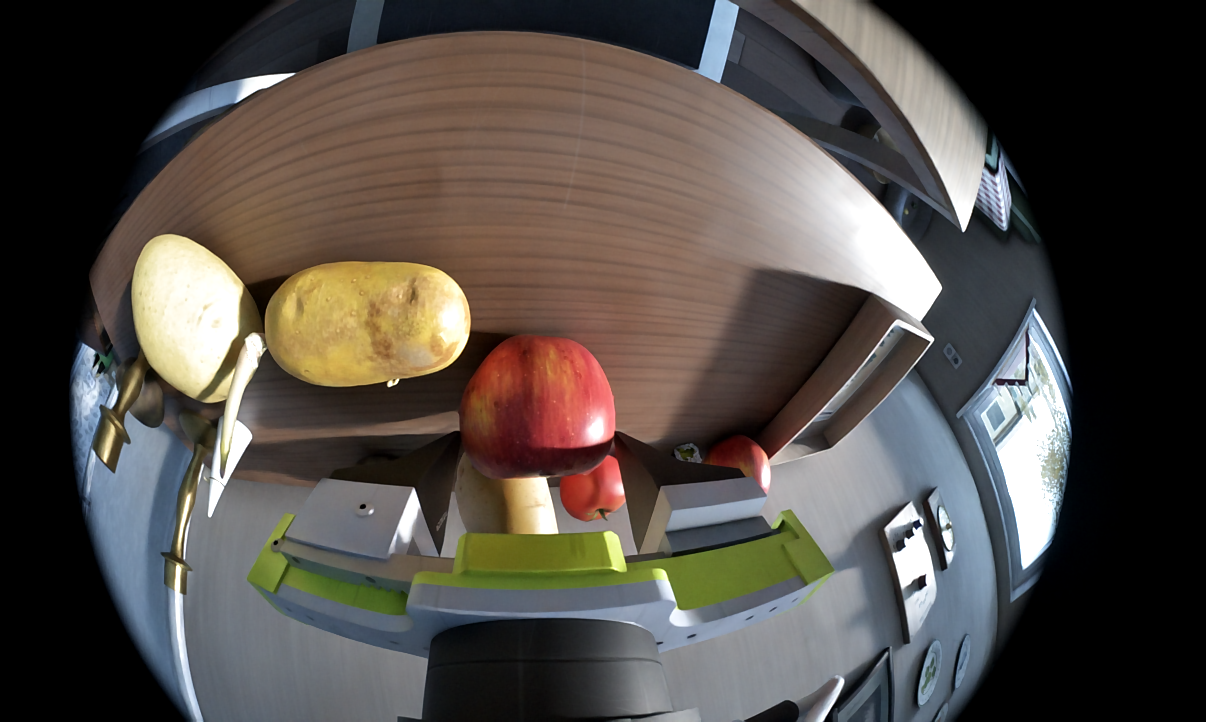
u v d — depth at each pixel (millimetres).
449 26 216
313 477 248
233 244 72
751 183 105
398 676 174
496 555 55
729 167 99
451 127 76
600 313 159
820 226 121
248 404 152
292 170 64
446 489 120
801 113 502
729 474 103
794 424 263
